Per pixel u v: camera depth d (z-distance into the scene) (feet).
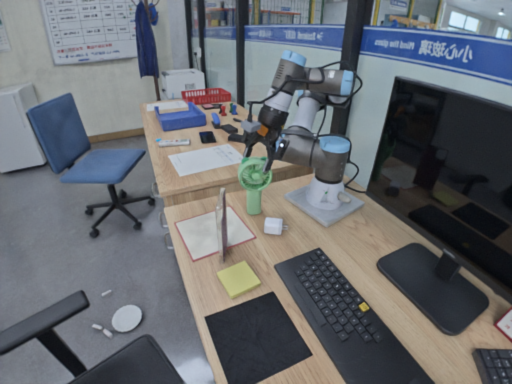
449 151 1.571
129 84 9.939
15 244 5.287
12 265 4.771
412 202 1.921
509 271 1.337
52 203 6.697
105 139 10.539
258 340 1.554
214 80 8.255
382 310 1.731
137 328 3.922
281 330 1.612
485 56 1.752
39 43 7.862
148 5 8.161
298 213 2.675
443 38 2.012
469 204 1.515
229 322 1.654
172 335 3.866
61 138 5.037
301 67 1.984
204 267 2.049
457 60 1.960
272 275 1.999
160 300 4.394
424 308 1.680
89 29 8.345
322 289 1.818
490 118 1.297
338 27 3.095
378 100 2.842
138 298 4.399
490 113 1.291
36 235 5.588
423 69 2.265
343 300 1.745
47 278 4.593
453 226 1.643
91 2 7.946
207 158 3.716
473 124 1.393
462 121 1.450
